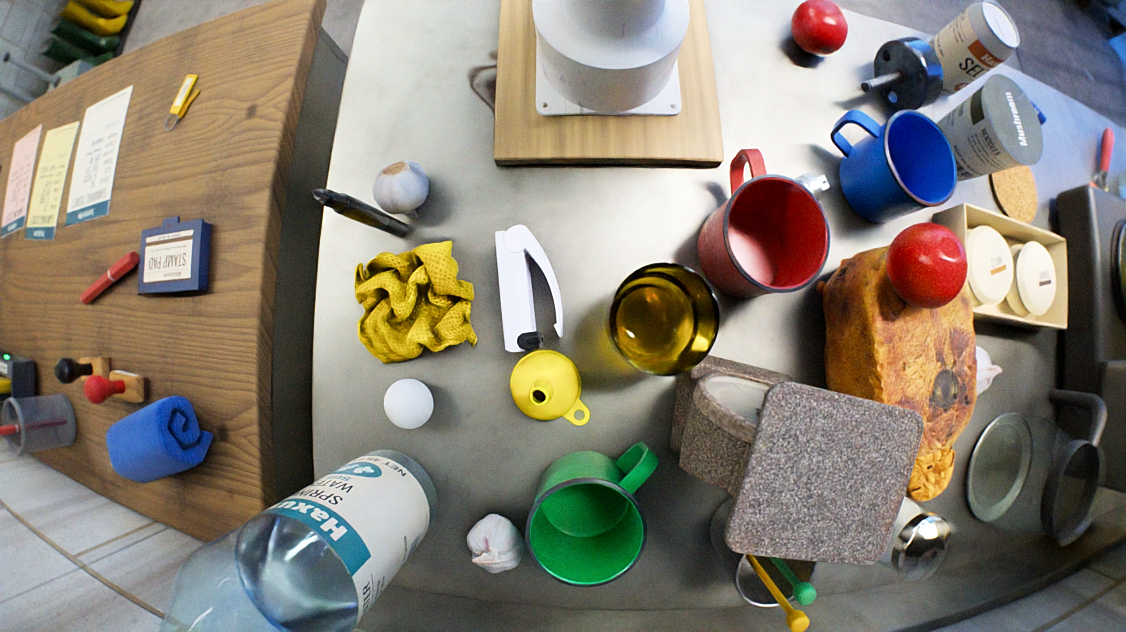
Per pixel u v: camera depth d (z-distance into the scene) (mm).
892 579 344
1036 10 1161
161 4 1473
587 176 386
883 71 347
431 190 395
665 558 365
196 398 405
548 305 383
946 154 289
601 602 367
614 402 375
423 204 395
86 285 428
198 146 420
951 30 292
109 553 309
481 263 388
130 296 419
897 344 267
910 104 333
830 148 371
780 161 374
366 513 266
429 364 388
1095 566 235
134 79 440
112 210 429
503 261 350
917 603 295
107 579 268
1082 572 240
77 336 427
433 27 404
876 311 271
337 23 1367
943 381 262
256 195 409
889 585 340
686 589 362
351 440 390
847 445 190
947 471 332
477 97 396
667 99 362
